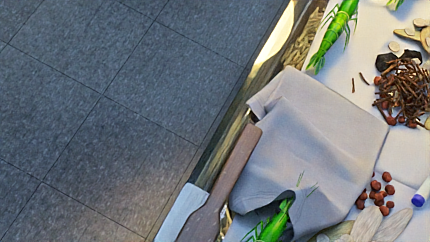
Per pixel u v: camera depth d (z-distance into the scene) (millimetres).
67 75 2128
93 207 1951
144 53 2215
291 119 1017
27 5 2217
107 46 2202
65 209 1934
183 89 2180
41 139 2016
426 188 1031
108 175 2003
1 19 2176
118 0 2291
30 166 1973
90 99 2105
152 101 2140
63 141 2026
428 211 1033
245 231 966
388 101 1099
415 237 1010
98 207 1954
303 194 915
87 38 2202
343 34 1157
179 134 2105
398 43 1170
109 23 2243
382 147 1069
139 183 2009
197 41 2273
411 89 1094
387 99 1092
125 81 2155
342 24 1083
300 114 1022
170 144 2084
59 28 2200
